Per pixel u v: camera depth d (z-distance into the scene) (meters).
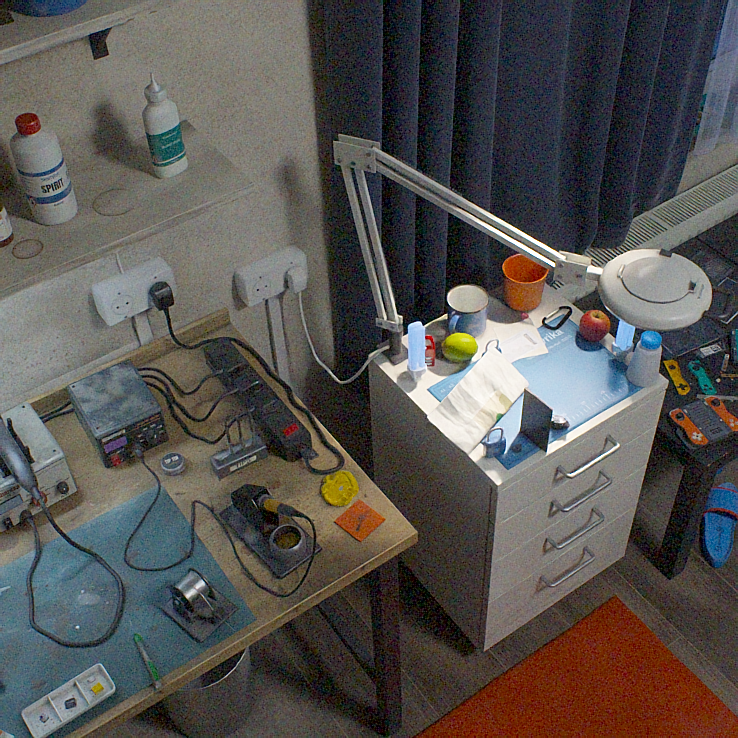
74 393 1.839
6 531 1.754
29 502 1.741
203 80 1.751
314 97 1.912
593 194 2.431
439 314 2.352
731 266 2.644
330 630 2.471
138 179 1.659
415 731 2.292
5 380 1.884
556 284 2.554
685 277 1.729
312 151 1.988
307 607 1.658
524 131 2.152
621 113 2.333
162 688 1.548
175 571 1.684
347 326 2.282
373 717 2.318
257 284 2.054
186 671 1.564
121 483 1.816
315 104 1.923
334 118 1.900
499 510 1.947
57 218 1.574
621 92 2.300
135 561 1.700
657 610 2.477
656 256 1.777
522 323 2.168
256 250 2.057
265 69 1.811
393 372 2.087
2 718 1.520
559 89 2.142
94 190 1.643
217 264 2.018
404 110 1.894
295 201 2.040
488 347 2.126
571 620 2.467
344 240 2.100
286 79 1.850
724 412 2.278
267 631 1.629
